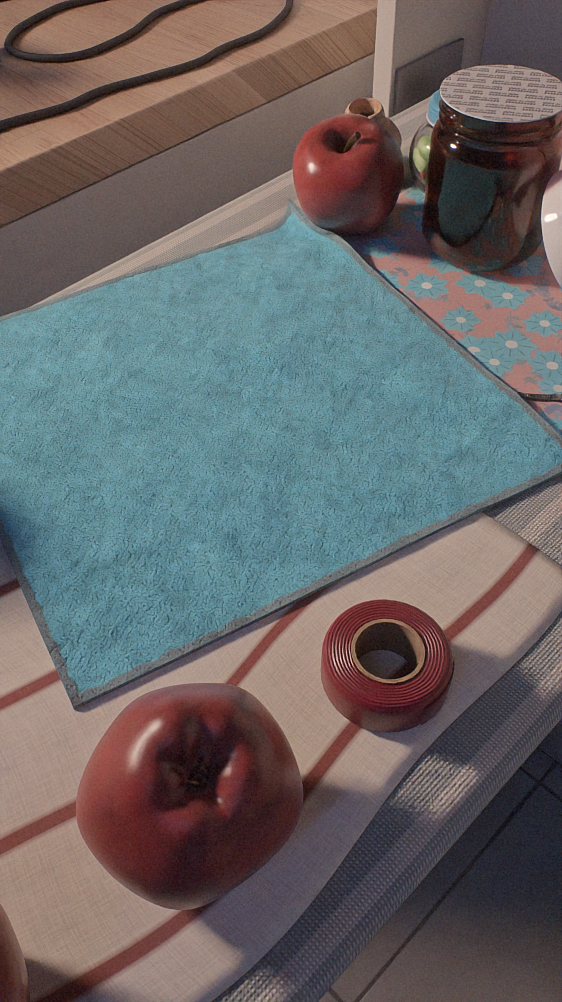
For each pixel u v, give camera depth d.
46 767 0.312
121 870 0.252
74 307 0.488
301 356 0.453
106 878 0.286
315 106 0.772
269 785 0.246
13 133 0.623
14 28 0.736
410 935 1.118
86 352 0.461
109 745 0.257
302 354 0.454
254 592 0.357
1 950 0.229
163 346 0.463
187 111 0.674
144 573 0.365
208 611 0.352
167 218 0.717
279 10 0.764
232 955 0.269
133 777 0.242
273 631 0.347
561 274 0.451
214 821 0.240
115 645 0.342
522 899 1.143
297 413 0.427
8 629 0.351
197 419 0.426
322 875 0.285
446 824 0.298
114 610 0.353
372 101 0.556
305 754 0.312
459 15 0.677
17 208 0.612
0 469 0.407
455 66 0.701
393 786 0.304
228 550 0.372
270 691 0.330
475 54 0.718
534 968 1.089
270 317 0.475
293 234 0.531
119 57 0.706
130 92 0.663
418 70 0.670
